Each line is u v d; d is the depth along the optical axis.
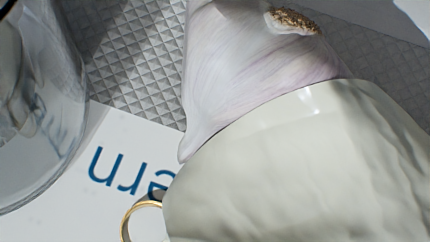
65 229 0.434
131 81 0.457
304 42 0.410
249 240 0.388
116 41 0.462
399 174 0.393
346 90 0.405
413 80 0.459
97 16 0.466
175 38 0.463
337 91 0.403
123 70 0.458
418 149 0.403
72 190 0.440
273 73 0.402
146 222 0.436
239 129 0.411
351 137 0.397
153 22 0.466
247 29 0.410
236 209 0.399
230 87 0.408
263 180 0.402
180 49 0.462
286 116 0.402
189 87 0.417
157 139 0.448
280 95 0.403
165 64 0.459
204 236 0.391
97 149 0.446
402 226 0.381
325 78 0.402
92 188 0.440
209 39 0.408
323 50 0.411
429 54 0.463
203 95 0.414
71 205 0.438
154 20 0.466
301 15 0.422
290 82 0.400
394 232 0.380
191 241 0.388
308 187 0.398
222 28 0.407
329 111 0.400
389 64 0.461
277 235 0.389
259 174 0.404
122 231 0.433
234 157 0.409
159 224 0.436
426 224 0.382
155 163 0.444
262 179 0.403
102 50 0.461
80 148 0.446
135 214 0.437
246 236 0.390
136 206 0.433
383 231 0.381
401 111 0.415
